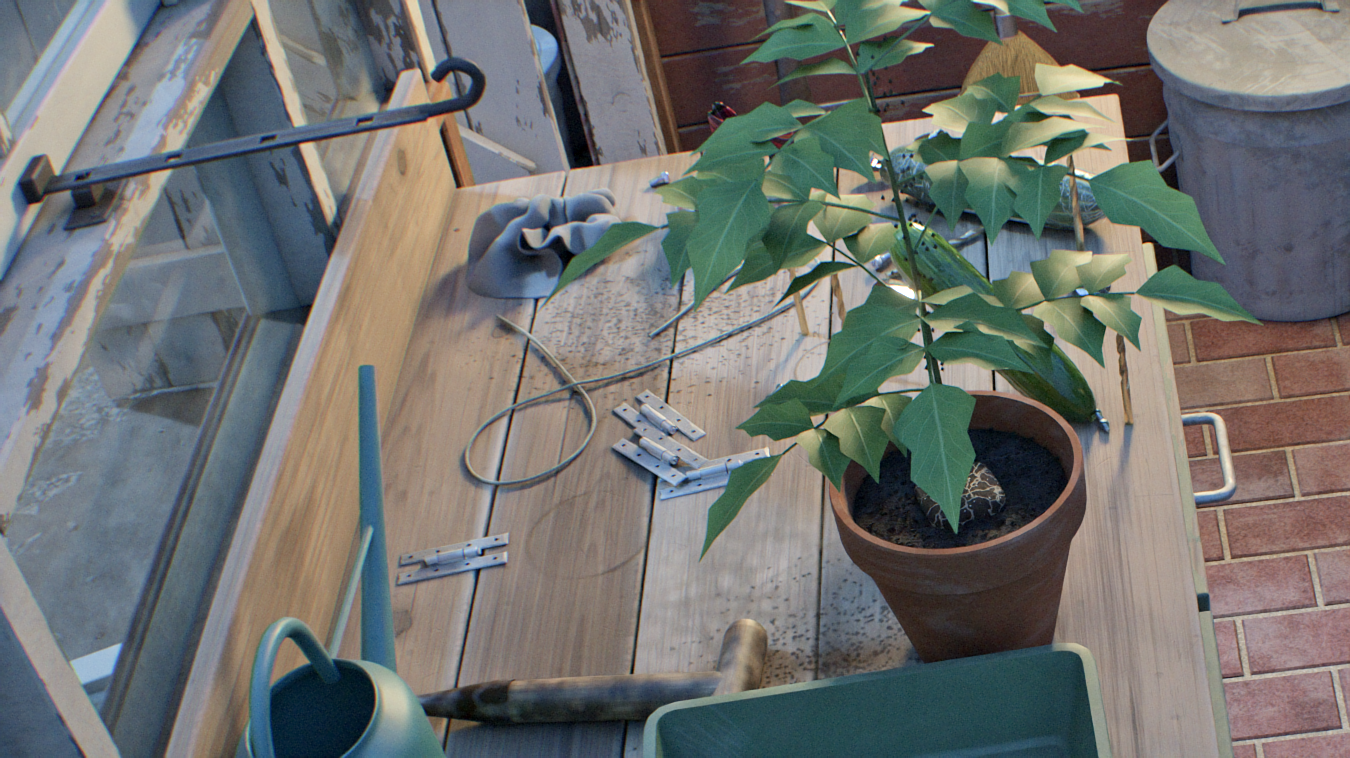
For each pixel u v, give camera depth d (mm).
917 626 1340
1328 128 2872
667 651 1436
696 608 1463
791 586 1468
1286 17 2909
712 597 1469
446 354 1722
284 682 1254
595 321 1728
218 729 1275
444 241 1851
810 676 1403
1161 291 1231
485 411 1657
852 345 1133
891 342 1123
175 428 3286
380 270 1678
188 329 3258
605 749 1377
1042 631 1365
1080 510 1308
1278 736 2545
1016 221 1756
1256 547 2779
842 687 1306
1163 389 1576
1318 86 2812
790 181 1181
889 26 1191
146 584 1479
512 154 3051
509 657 1450
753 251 1251
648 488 1563
